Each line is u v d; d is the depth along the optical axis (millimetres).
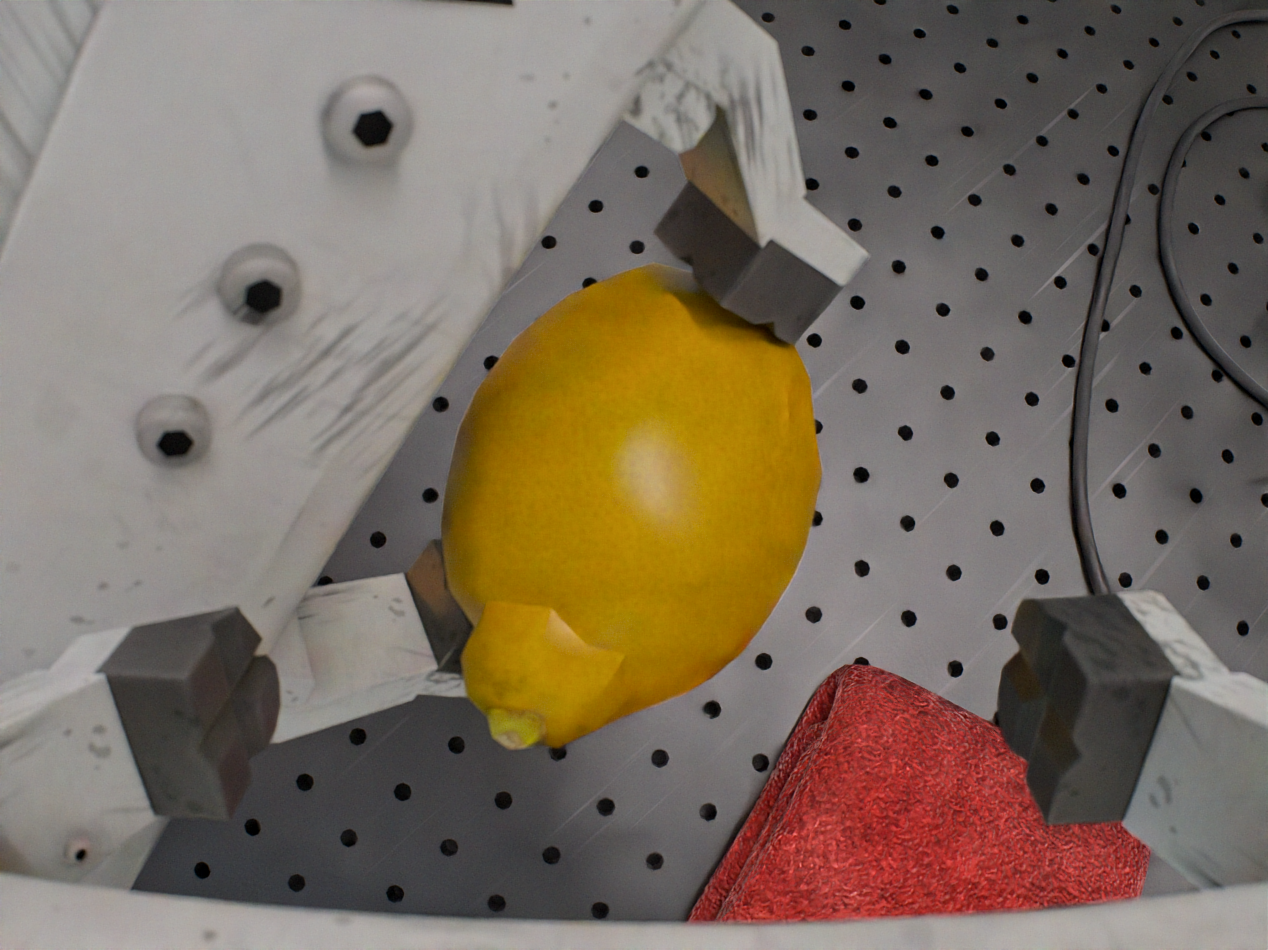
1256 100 387
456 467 112
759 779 312
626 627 99
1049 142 381
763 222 97
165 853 300
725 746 315
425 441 340
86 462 71
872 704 302
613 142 375
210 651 82
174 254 63
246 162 61
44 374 64
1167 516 339
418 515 333
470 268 75
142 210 60
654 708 317
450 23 60
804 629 325
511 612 101
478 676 101
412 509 334
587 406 100
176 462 71
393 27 59
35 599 77
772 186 94
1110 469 343
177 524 79
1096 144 382
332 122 59
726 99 83
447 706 316
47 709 72
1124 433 347
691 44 78
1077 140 382
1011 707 93
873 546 334
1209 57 399
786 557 109
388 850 303
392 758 311
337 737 312
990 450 344
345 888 299
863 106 383
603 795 310
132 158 57
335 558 328
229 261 65
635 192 369
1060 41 397
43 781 72
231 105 58
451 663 126
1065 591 331
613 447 98
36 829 72
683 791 310
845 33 393
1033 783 87
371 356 76
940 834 285
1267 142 387
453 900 299
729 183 96
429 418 342
